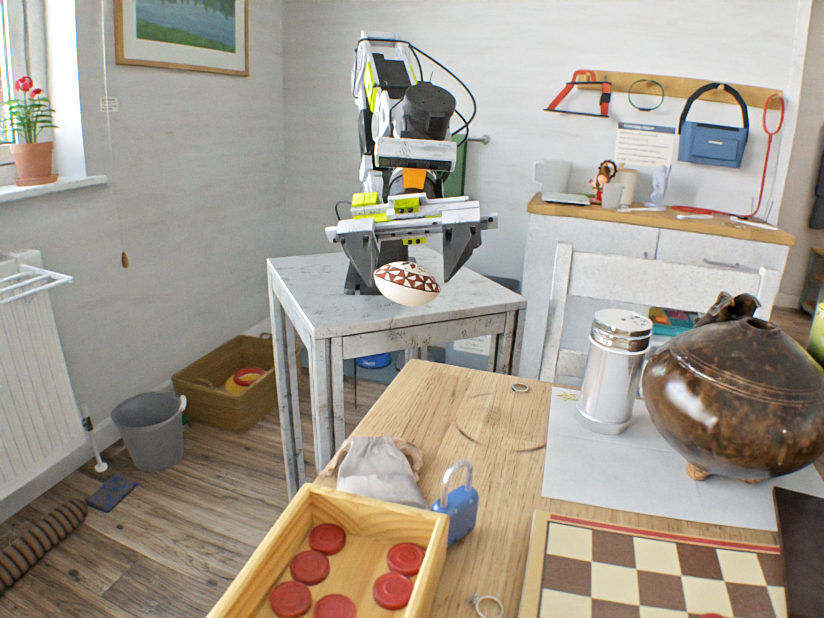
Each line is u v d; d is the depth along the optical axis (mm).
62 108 1311
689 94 1739
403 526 350
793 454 346
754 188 1785
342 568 335
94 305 1469
